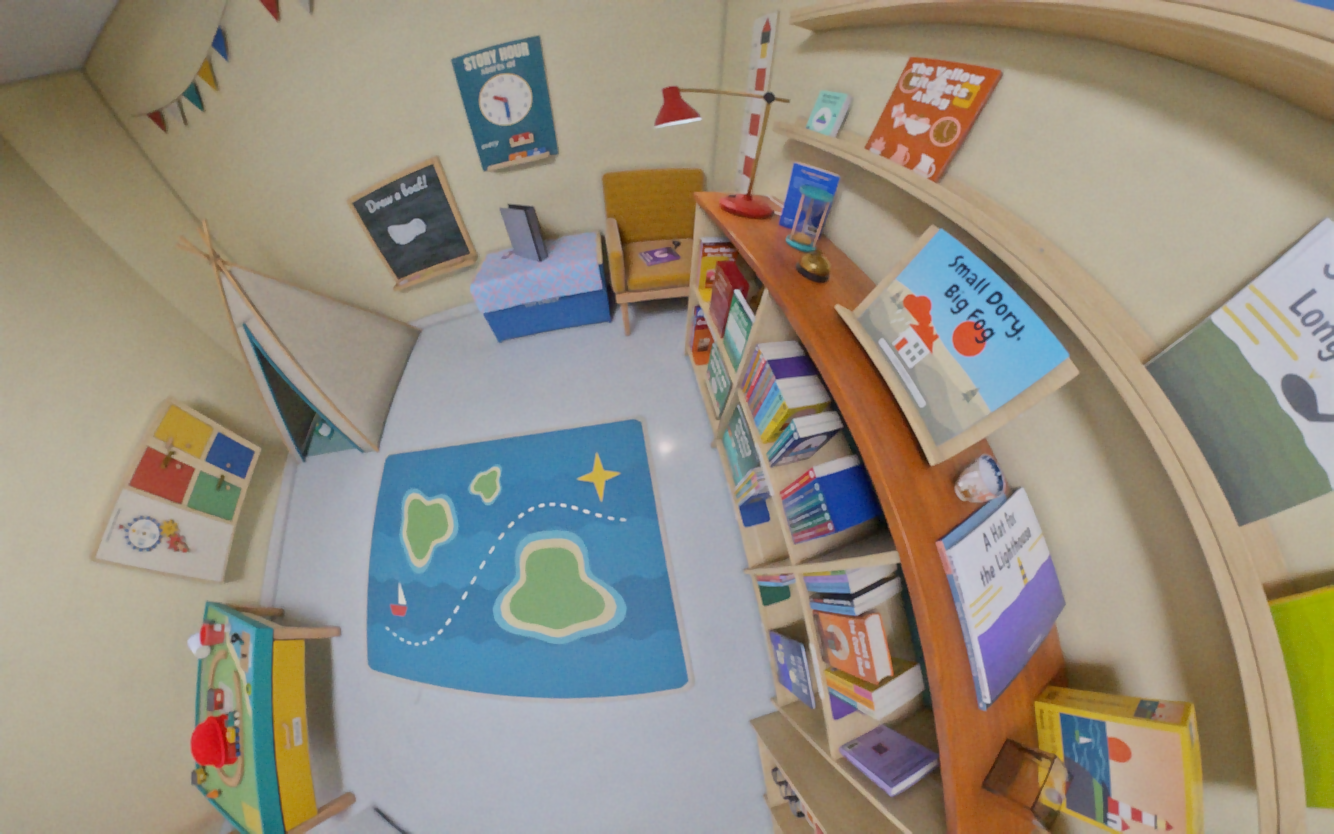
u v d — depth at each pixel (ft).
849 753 1.003
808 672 1.791
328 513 3.523
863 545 1.632
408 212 3.702
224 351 2.366
